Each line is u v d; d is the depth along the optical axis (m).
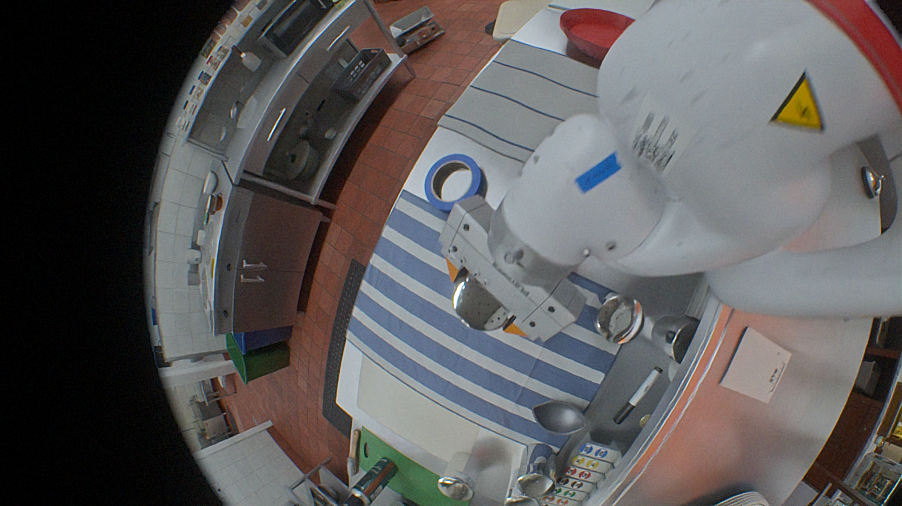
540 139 0.450
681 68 0.052
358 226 1.364
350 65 1.054
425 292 0.434
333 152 1.142
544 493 0.319
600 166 0.122
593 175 0.124
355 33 1.516
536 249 0.158
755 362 0.247
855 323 0.250
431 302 0.433
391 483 0.476
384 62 1.138
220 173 0.462
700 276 0.439
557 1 0.489
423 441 0.413
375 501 0.475
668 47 0.051
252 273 0.737
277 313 0.995
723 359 0.248
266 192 0.764
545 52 0.465
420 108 1.419
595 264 0.440
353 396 0.417
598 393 0.425
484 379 0.424
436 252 0.438
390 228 0.441
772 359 0.247
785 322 0.251
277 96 0.507
